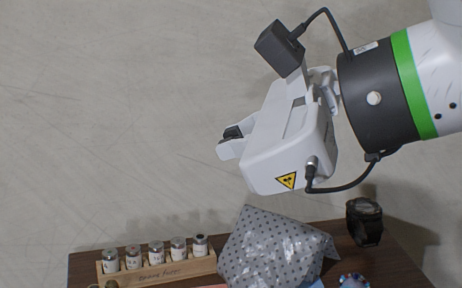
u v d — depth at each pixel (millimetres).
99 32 756
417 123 479
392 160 966
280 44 501
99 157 836
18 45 739
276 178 477
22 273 893
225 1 777
